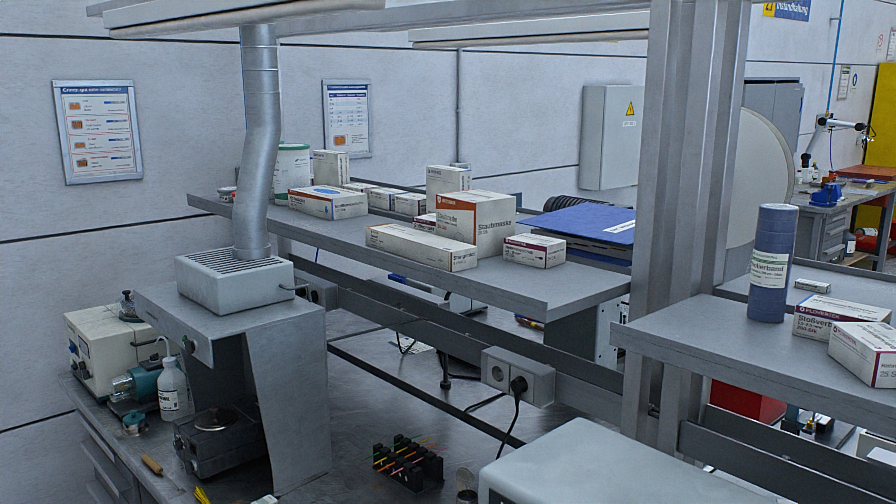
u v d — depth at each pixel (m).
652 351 1.044
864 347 0.908
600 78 4.088
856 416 0.842
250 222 1.598
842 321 1.024
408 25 1.846
